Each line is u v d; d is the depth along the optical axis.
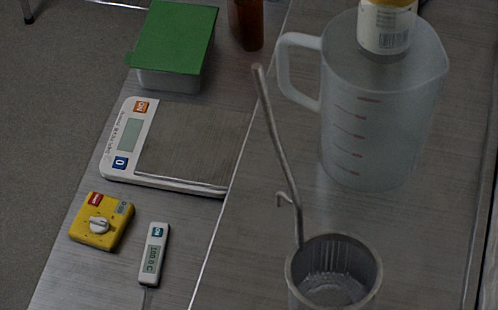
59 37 2.974
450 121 0.971
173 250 1.529
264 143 0.960
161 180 1.582
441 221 0.901
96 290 1.489
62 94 2.837
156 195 1.591
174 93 1.718
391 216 0.906
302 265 0.832
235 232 0.900
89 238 1.520
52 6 3.056
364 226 0.900
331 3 1.072
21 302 2.432
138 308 1.469
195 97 1.712
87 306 1.472
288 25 1.054
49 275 1.506
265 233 0.899
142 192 1.595
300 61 1.022
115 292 1.486
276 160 0.947
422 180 0.929
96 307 1.471
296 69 1.016
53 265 1.516
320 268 0.854
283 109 0.985
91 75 2.878
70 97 2.830
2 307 2.424
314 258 0.835
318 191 0.925
